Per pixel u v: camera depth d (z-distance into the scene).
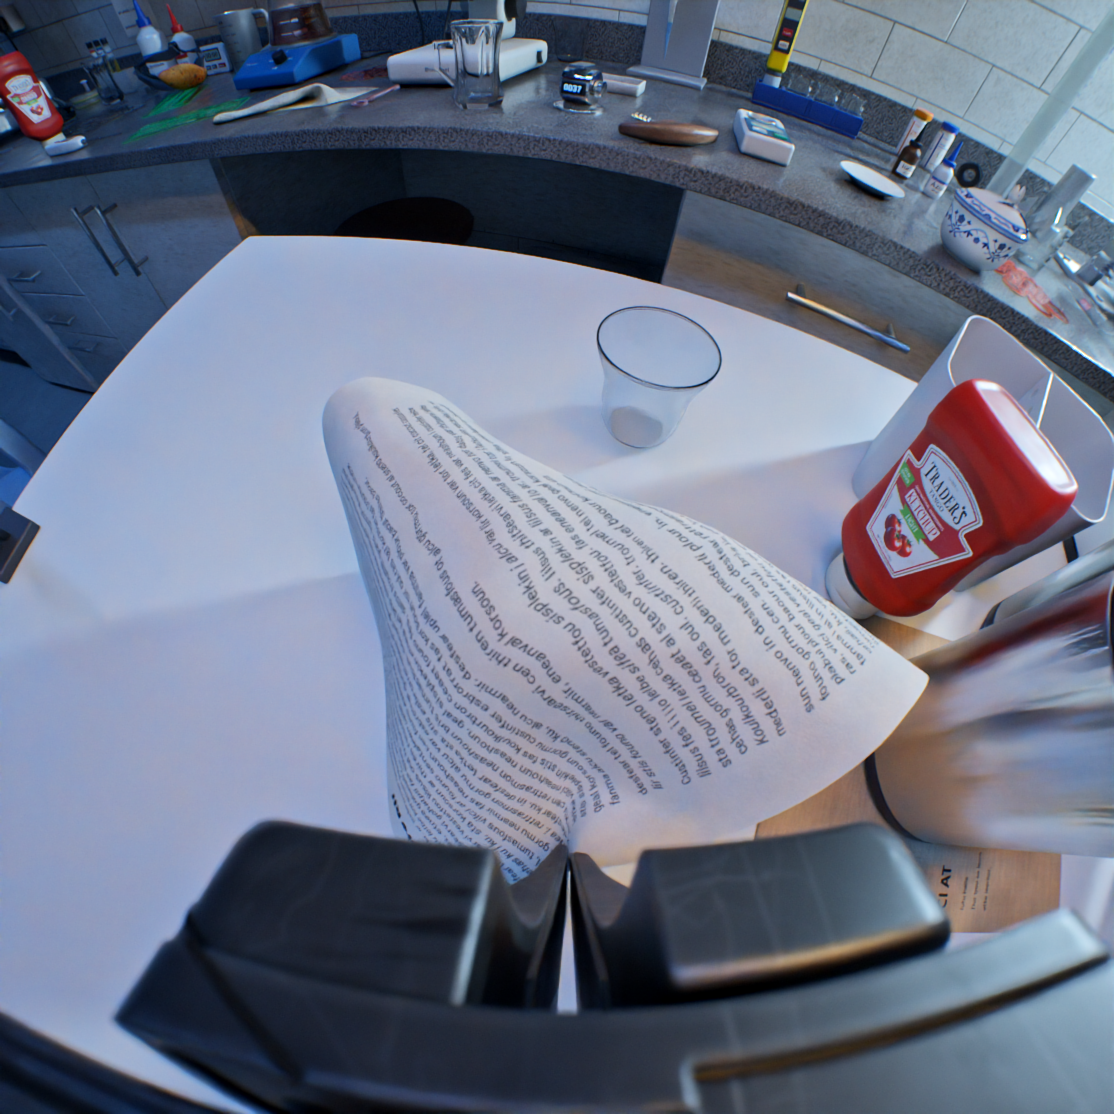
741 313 0.420
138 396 0.340
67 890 0.179
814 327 0.516
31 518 0.281
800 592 0.115
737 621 0.105
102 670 0.240
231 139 0.417
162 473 0.306
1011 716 0.147
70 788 0.205
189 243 0.628
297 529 0.294
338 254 0.432
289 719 0.245
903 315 0.444
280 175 0.611
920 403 0.250
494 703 0.110
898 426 0.276
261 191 0.593
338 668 0.260
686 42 0.542
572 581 0.107
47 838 0.189
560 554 0.110
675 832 0.108
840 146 0.511
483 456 0.135
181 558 0.279
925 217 0.417
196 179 0.502
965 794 0.168
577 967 0.080
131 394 0.341
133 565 0.273
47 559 0.268
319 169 0.686
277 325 0.379
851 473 0.345
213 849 0.208
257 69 0.508
